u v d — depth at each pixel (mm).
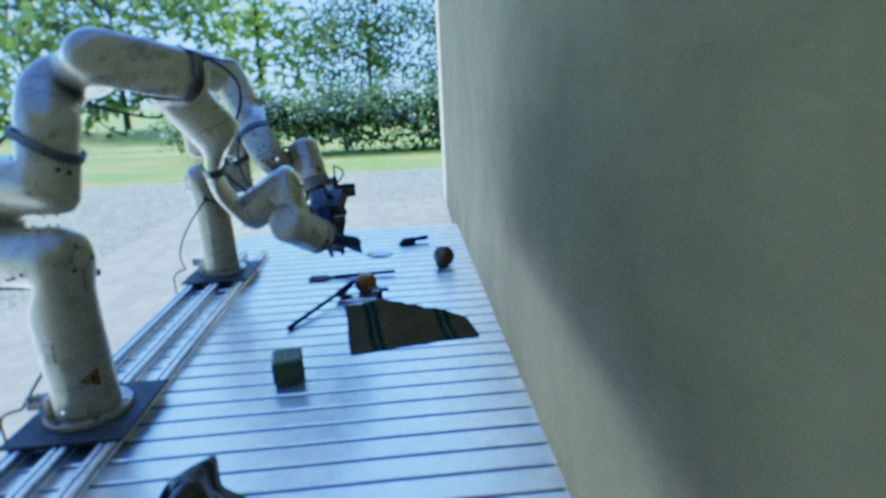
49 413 890
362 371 1068
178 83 863
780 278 487
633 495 880
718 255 585
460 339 1183
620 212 860
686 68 630
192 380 1064
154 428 917
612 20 848
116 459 843
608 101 884
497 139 2093
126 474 809
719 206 577
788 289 477
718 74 565
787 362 484
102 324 895
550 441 1473
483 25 2296
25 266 807
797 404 475
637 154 781
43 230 826
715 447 616
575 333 1161
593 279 1016
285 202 1032
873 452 398
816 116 432
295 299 1451
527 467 791
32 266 804
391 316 1273
